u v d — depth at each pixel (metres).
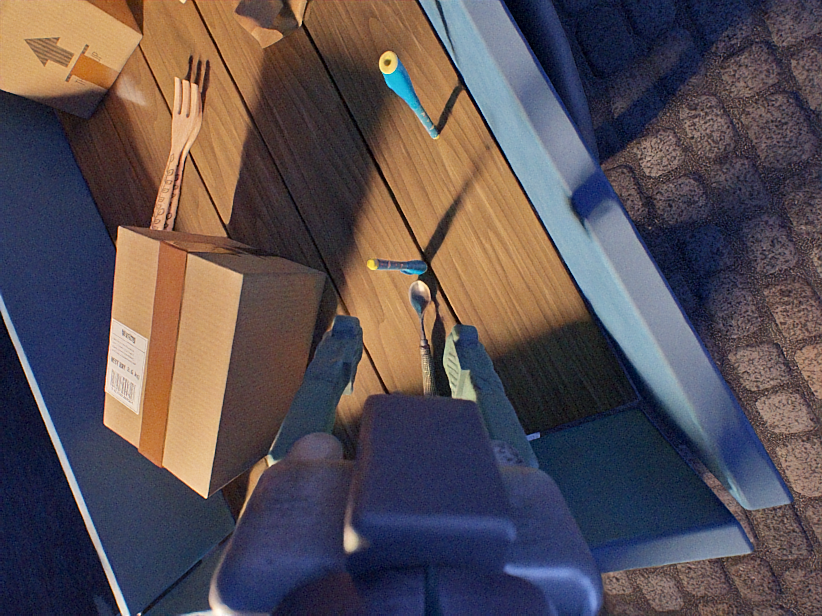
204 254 0.358
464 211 0.384
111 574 0.440
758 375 0.780
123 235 0.385
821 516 0.766
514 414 0.131
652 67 0.795
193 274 0.349
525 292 0.368
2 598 2.725
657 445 0.268
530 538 0.072
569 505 0.253
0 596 2.739
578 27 0.840
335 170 0.441
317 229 0.461
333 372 0.143
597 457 0.291
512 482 0.085
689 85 0.771
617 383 0.344
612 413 0.908
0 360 2.260
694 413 0.183
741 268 0.775
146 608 0.451
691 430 0.201
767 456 0.173
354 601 0.051
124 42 0.541
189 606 0.399
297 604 0.055
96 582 2.098
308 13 0.429
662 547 0.195
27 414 2.200
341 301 0.462
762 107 0.728
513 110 0.209
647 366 0.227
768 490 0.174
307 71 0.440
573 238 0.240
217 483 0.391
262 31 0.409
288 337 0.426
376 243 0.430
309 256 0.471
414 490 0.058
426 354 0.399
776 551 0.806
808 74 0.697
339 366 0.148
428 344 0.402
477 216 0.379
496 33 0.199
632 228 0.184
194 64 0.512
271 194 0.484
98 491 0.462
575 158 0.190
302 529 0.068
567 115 0.190
